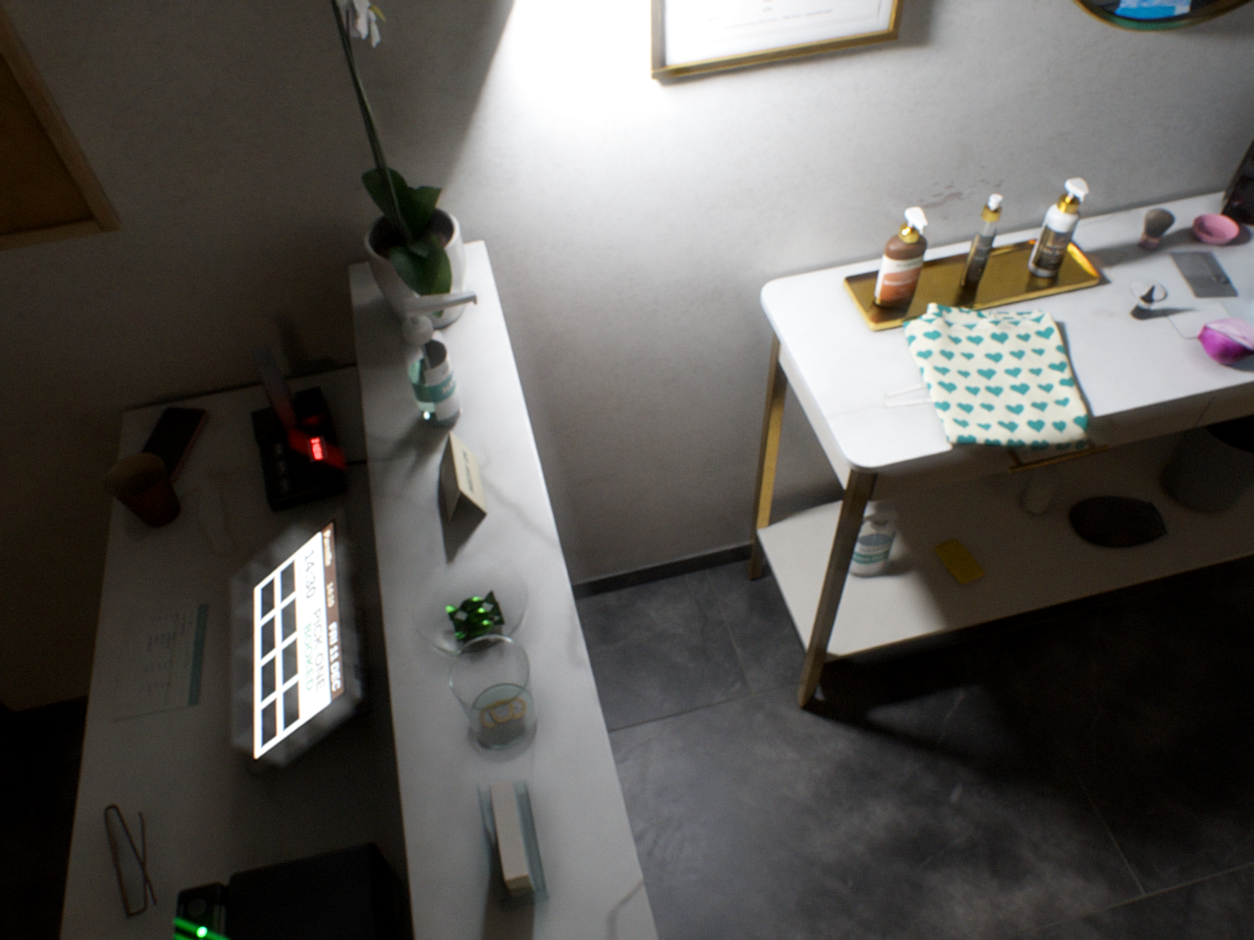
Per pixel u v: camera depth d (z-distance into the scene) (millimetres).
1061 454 1477
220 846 1064
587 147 1372
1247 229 1687
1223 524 2104
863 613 1994
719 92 1357
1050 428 1400
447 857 854
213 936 882
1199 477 2049
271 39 1151
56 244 1282
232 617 1252
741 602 2274
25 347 1392
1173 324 1540
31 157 1172
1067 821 1923
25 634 1891
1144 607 2227
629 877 837
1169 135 1636
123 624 1251
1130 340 1521
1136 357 1496
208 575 1296
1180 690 2093
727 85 1352
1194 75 1550
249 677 1196
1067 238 1554
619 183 1432
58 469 1585
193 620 1249
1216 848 1880
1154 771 1982
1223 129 1657
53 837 1975
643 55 1286
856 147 1491
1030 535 2103
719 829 1938
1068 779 1977
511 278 1517
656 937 806
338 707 1019
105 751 1140
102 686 1195
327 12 1143
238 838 1069
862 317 1569
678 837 1930
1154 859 1871
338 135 1264
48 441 1535
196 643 1227
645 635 2226
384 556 1064
